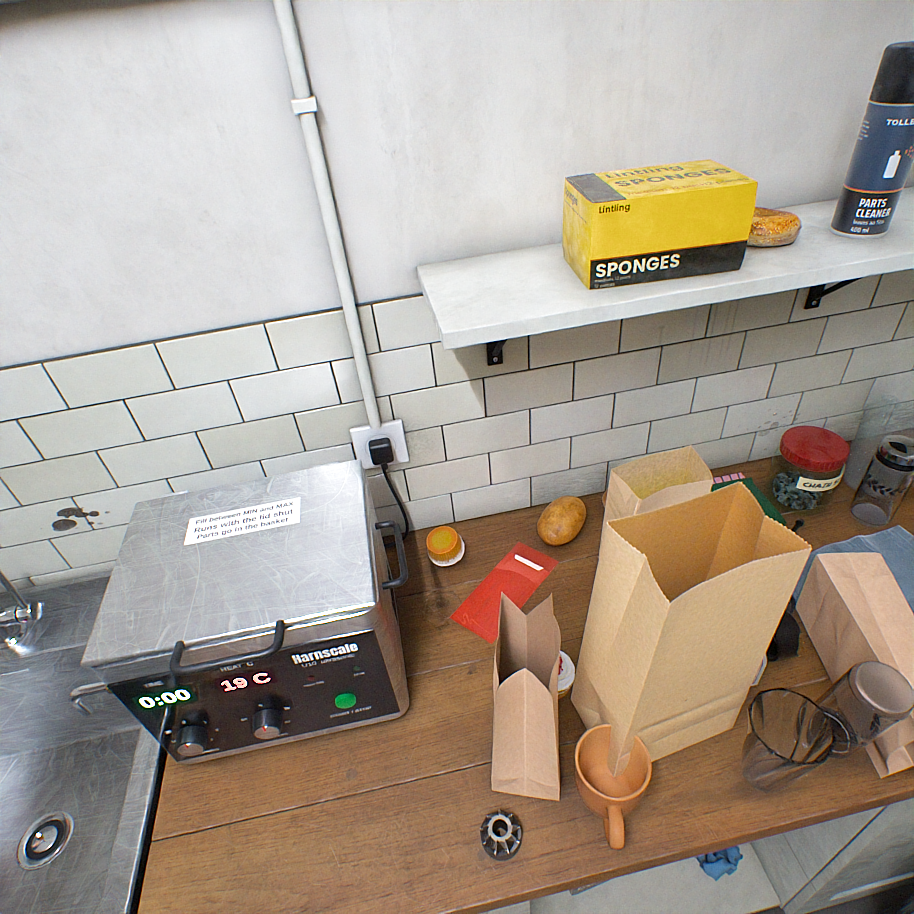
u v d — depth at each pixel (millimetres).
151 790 778
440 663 883
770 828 675
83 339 772
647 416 1028
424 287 736
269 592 671
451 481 1038
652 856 664
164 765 820
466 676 862
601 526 1064
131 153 653
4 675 987
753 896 1243
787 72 725
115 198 677
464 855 684
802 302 937
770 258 703
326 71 639
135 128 639
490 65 663
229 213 710
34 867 956
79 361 780
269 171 690
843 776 707
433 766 767
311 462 956
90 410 827
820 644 815
